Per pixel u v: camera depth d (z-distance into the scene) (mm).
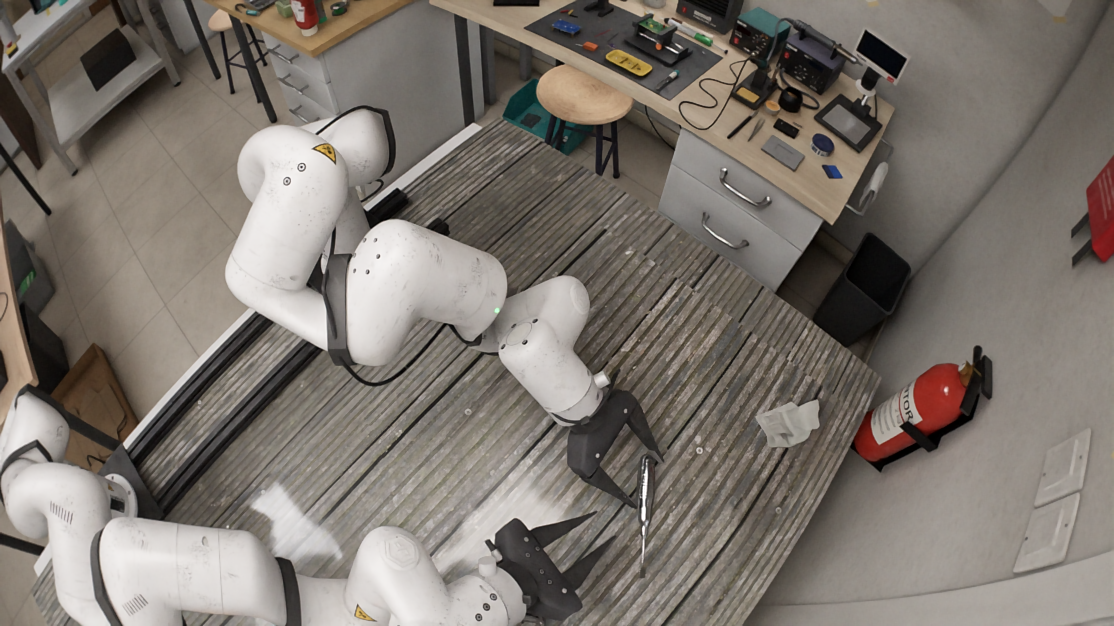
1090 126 598
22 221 1982
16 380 813
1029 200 865
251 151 448
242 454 823
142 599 330
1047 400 502
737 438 865
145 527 364
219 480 799
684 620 730
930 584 538
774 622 916
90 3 1559
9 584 1148
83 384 1583
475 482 824
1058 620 253
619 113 1550
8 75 1355
